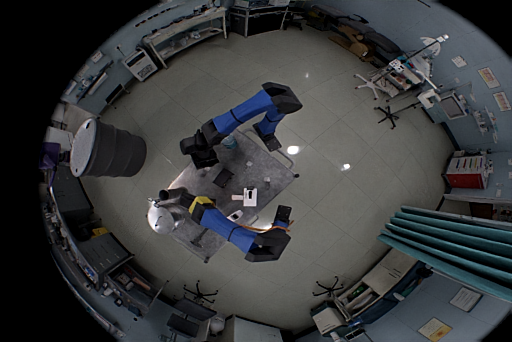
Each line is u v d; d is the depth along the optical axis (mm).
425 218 1235
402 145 2054
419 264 1380
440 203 2401
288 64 1599
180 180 672
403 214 1533
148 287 975
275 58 1549
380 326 1193
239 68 1454
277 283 1688
